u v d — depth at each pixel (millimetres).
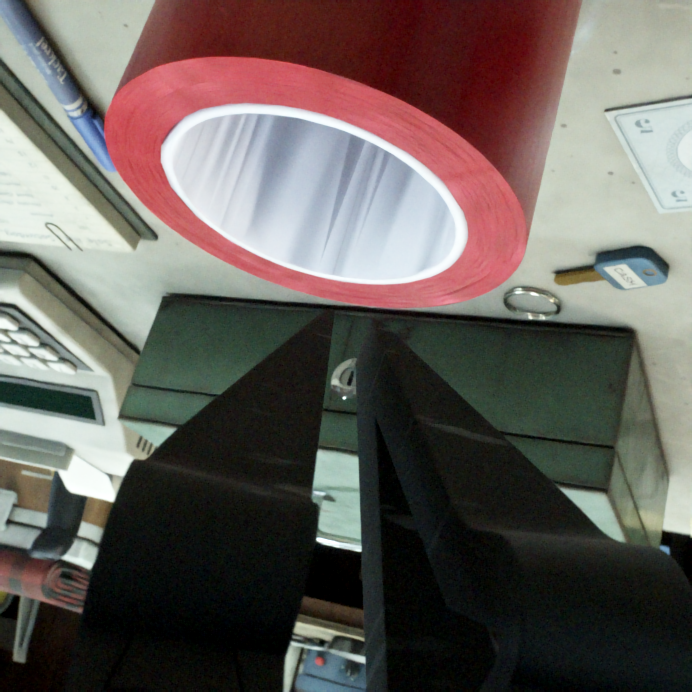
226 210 276
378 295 288
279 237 285
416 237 275
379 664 128
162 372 583
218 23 205
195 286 591
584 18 299
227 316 584
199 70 206
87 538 2311
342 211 291
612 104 332
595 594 93
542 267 451
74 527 921
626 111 331
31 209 513
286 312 568
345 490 589
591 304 472
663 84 316
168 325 599
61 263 616
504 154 213
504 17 217
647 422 550
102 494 867
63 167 466
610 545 100
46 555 909
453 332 520
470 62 208
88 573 2382
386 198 289
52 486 935
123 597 84
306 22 199
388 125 206
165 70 209
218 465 106
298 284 296
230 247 285
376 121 206
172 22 215
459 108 204
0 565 2328
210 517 87
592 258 431
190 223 277
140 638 85
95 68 398
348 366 533
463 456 121
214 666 85
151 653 84
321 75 196
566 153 365
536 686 91
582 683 92
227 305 588
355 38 198
